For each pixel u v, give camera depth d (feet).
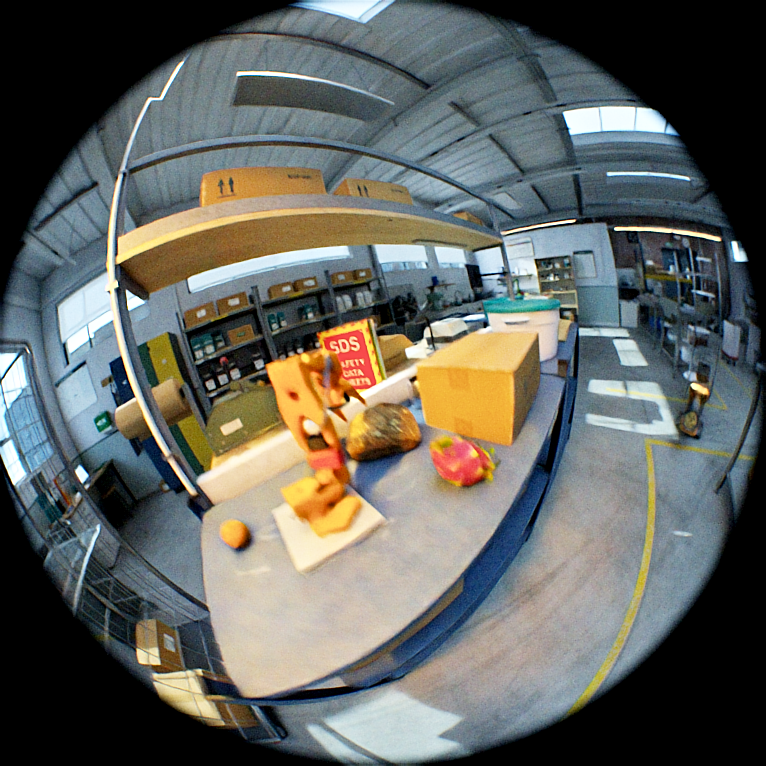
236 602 0.536
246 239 1.536
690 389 1.666
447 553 0.729
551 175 5.478
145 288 1.223
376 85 2.645
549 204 13.449
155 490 5.931
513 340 1.554
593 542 1.884
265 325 7.753
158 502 5.210
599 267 10.057
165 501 5.309
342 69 1.739
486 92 2.494
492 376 1.165
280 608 0.548
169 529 3.949
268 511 1.171
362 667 0.703
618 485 2.470
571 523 2.487
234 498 1.318
